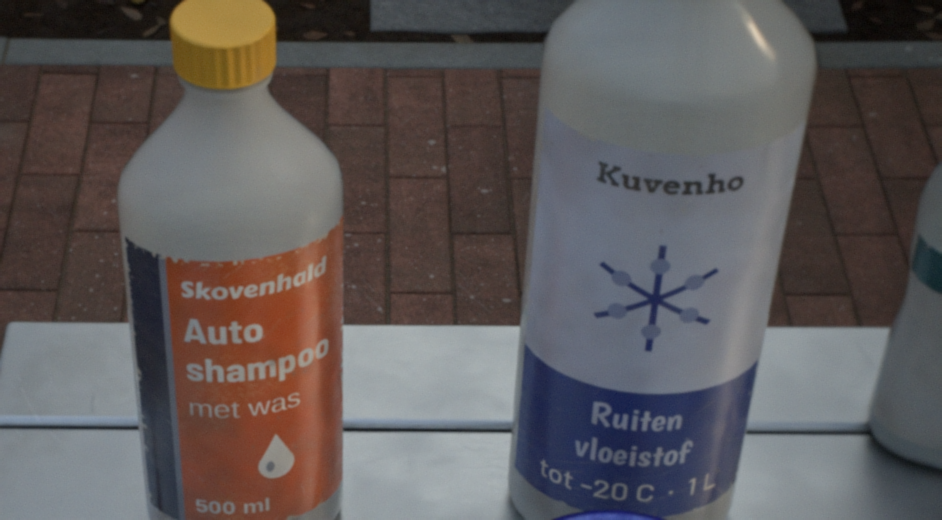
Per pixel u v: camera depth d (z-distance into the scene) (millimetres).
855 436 877
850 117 2345
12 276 2119
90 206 2211
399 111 2355
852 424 884
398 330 930
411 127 2330
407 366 911
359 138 2313
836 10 2513
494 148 2297
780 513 842
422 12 2511
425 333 929
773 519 839
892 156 2285
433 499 847
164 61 2431
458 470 860
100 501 845
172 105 2360
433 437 876
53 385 901
